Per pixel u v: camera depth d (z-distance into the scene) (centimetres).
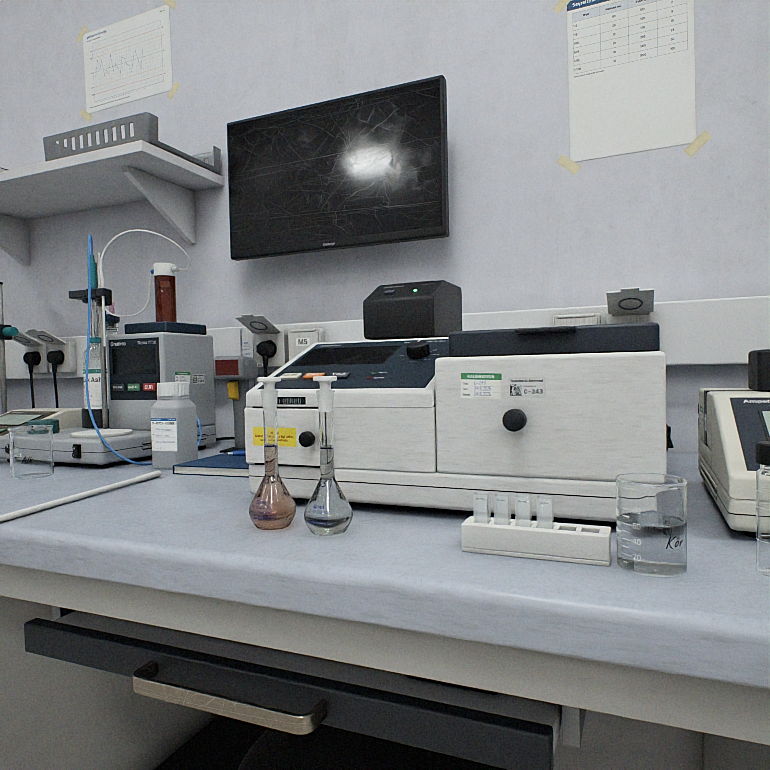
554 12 112.0
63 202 153.5
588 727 99.7
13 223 166.3
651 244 107.0
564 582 43.6
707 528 56.9
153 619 60.6
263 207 127.8
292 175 124.7
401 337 85.5
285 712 51.5
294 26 134.0
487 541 50.5
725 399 62.7
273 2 135.9
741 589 41.5
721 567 46.0
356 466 66.1
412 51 123.3
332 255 132.4
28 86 168.3
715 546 51.3
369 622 46.1
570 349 60.0
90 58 158.5
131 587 61.6
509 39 115.5
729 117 101.5
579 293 112.2
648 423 54.3
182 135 147.6
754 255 100.9
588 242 111.2
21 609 84.8
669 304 101.7
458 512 65.4
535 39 113.6
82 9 159.1
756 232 100.6
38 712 87.1
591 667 43.8
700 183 103.6
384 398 64.5
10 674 83.3
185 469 93.9
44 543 60.3
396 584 45.3
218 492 79.2
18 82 169.9
